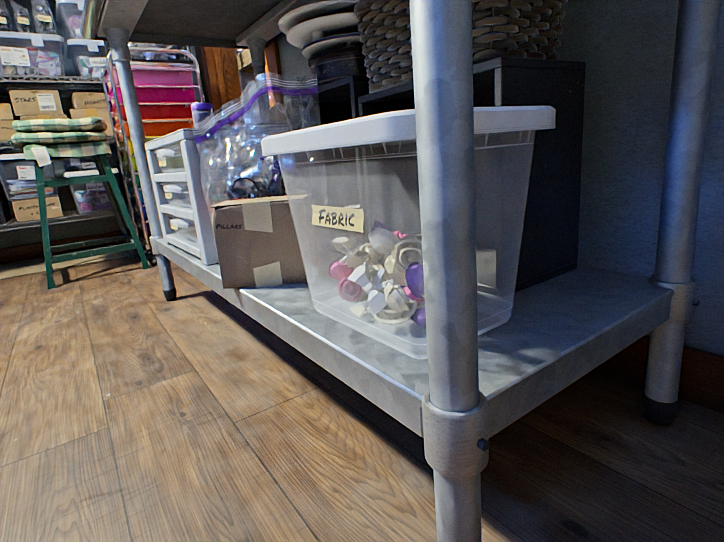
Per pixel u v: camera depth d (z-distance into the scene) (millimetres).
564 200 647
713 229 625
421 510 528
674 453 583
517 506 521
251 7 1251
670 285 578
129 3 1074
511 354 440
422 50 283
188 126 2070
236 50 2323
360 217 445
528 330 492
